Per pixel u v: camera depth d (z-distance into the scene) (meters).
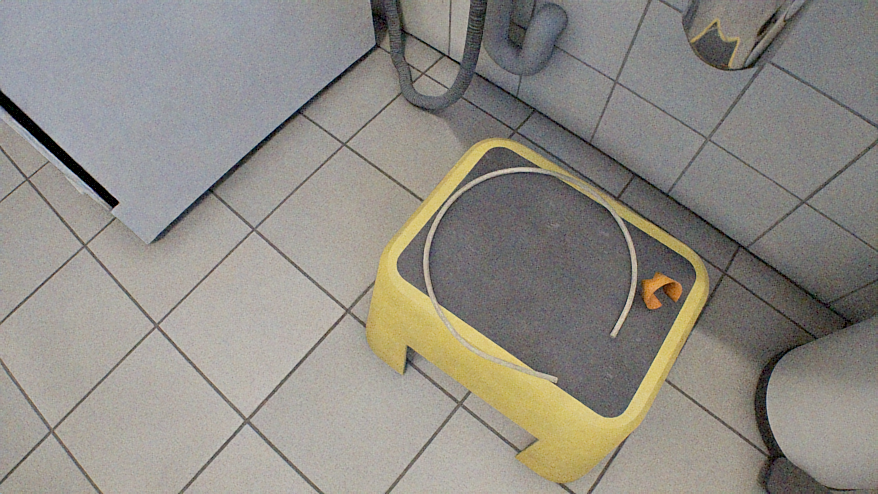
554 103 0.824
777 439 0.612
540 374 0.459
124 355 0.686
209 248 0.756
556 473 0.586
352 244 0.760
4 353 0.683
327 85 0.889
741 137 0.623
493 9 0.680
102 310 0.713
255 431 0.648
